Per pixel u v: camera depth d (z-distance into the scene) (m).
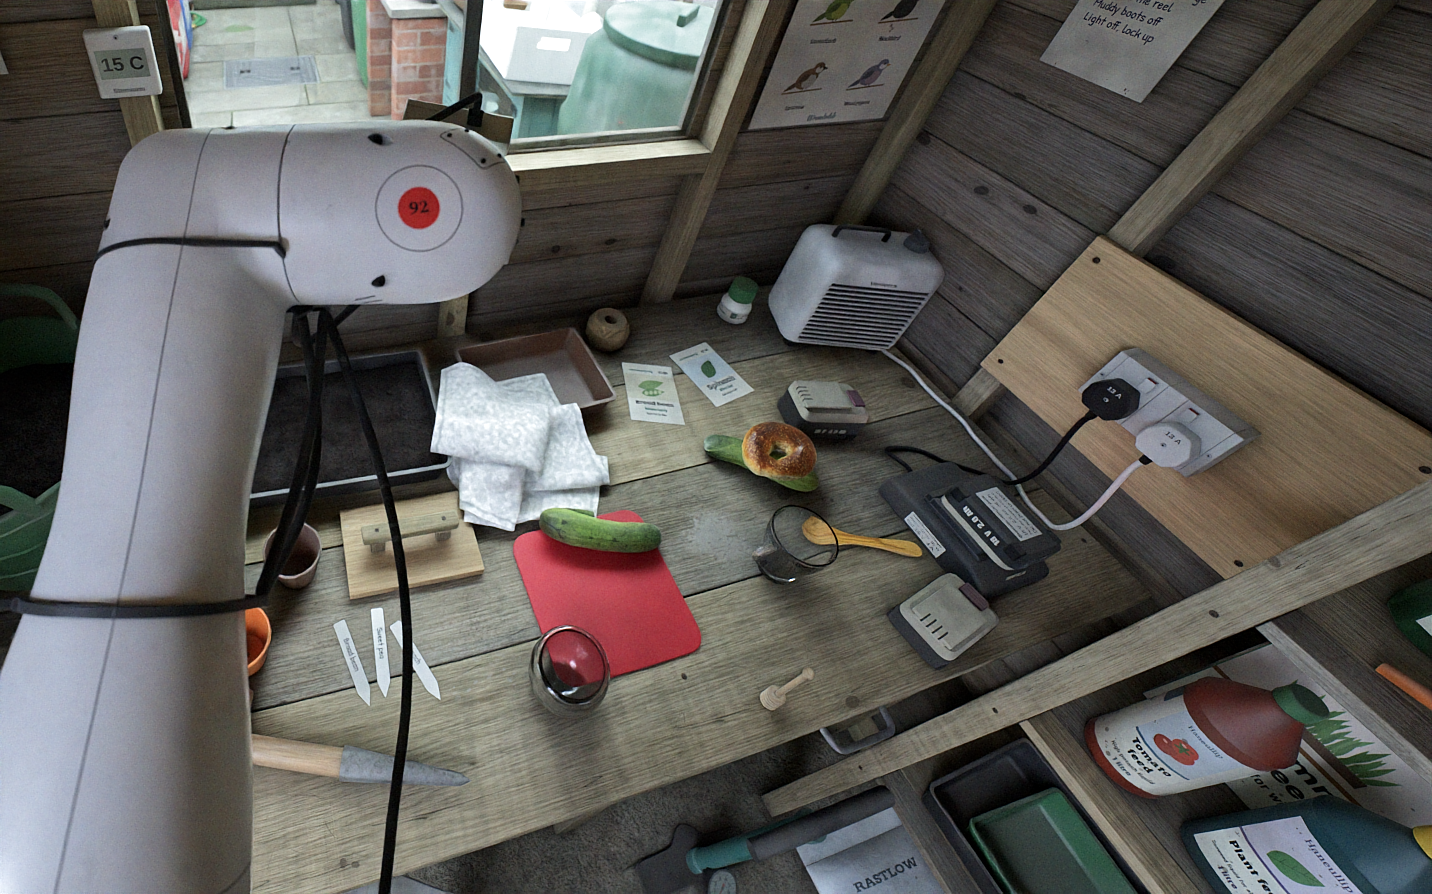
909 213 1.169
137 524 0.257
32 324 0.839
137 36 0.682
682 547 0.864
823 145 1.143
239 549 0.288
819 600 0.812
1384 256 0.632
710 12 1.464
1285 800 0.659
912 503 0.880
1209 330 0.737
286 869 0.592
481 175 0.307
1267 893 0.592
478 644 0.760
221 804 0.232
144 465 0.266
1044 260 0.954
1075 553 0.869
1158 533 0.848
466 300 1.110
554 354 1.133
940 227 1.113
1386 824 0.531
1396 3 0.604
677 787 1.307
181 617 0.249
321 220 0.309
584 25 1.905
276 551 0.309
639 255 1.214
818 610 0.802
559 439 0.964
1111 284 0.830
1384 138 0.623
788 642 0.771
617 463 0.966
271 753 0.643
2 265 0.891
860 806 0.857
